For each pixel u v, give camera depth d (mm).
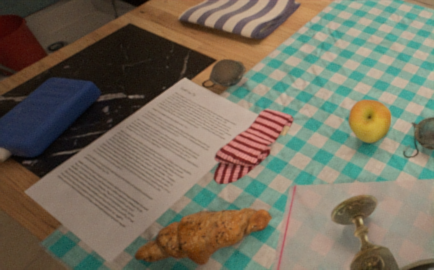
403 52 773
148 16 853
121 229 508
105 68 730
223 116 648
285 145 608
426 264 291
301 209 531
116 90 689
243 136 595
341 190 553
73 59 747
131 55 757
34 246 1382
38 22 1994
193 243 455
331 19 851
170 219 519
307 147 606
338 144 610
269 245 496
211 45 784
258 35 786
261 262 481
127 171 570
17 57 1759
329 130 630
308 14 866
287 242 499
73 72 721
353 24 839
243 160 565
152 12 864
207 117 646
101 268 473
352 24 839
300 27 831
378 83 710
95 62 742
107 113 651
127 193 545
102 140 610
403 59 758
